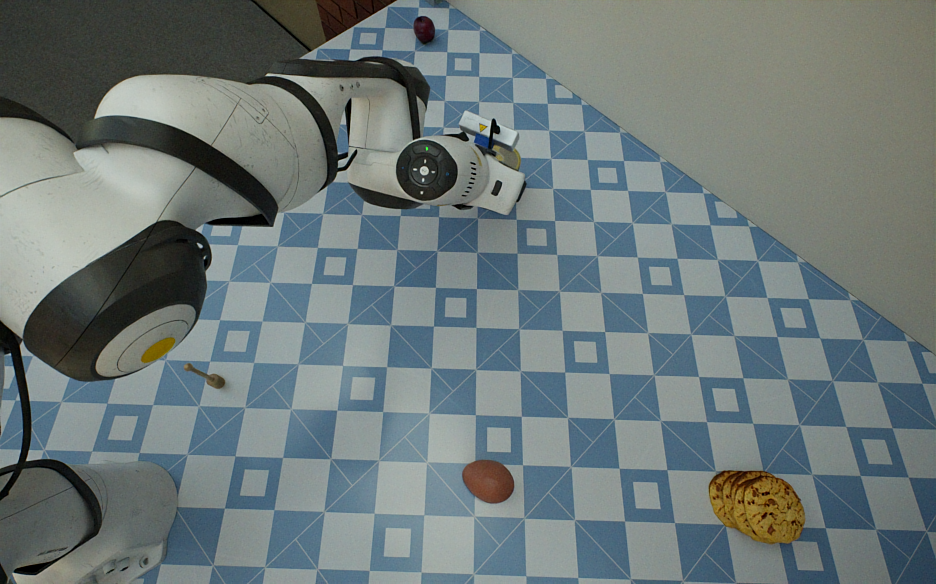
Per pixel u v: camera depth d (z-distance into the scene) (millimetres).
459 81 1094
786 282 896
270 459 762
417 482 751
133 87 315
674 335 852
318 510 733
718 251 922
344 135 1028
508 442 776
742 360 835
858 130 709
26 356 827
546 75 1104
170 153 309
